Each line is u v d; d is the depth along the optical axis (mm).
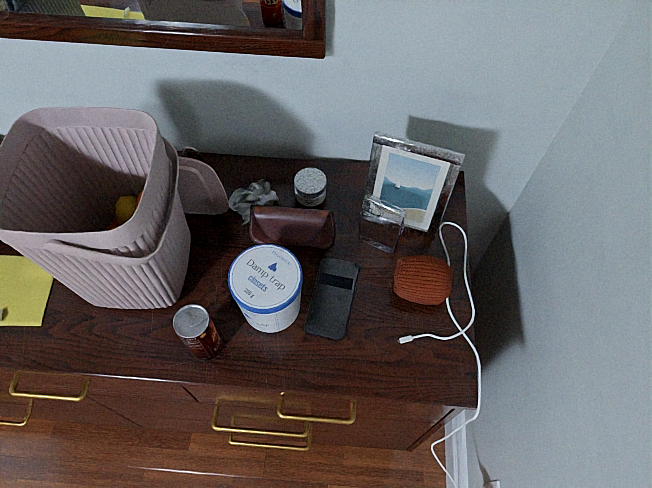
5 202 671
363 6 753
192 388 903
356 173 1028
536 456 936
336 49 825
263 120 986
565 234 884
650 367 620
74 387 979
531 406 976
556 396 872
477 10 745
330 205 990
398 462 1563
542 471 905
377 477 1542
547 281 946
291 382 822
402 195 901
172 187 746
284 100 935
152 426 1357
